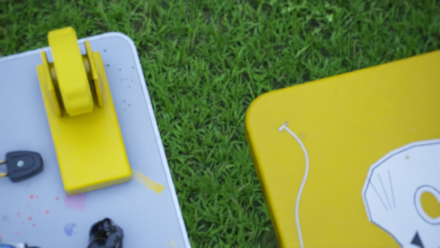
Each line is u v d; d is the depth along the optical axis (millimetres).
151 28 1714
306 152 1105
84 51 1011
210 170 1624
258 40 1694
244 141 1634
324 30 1717
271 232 1589
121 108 990
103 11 1723
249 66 1688
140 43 1703
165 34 1708
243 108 1657
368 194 1088
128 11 1722
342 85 1135
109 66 1006
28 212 949
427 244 1070
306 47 1699
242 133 1633
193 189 1612
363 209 1083
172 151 1620
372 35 1718
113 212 951
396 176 1096
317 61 1698
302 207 1082
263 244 1582
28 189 958
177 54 1679
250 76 1668
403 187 1092
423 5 1740
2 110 986
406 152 1107
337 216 1080
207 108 1661
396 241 1071
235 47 1704
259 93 1663
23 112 986
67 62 888
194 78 1668
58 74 887
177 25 1702
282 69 1671
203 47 1681
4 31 1704
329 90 1132
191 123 1646
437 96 1133
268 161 1100
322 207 1083
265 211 1586
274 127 1115
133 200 956
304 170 1098
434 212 1084
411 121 1121
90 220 948
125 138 978
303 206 1083
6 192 956
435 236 1073
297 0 1728
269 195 1088
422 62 1147
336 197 1087
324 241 1069
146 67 1673
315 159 1102
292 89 1132
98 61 983
